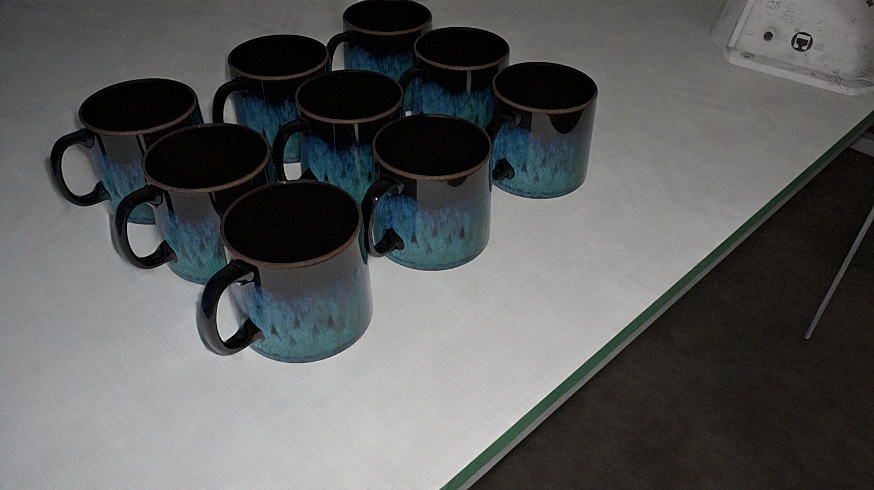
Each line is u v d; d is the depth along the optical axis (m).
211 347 0.493
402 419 0.450
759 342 1.480
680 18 0.961
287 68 0.706
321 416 0.450
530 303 0.532
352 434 0.440
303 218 0.518
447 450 0.433
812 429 1.314
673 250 0.583
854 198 1.885
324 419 0.449
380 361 0.486
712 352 1.456
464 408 0.457
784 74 0.827
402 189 0.513
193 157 0.564
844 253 1.708
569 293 0.542
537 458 1.256
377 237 0.567
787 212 1.832
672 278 0.557
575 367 0.485
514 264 0.566
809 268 1.664
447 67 0.638
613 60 0.857
